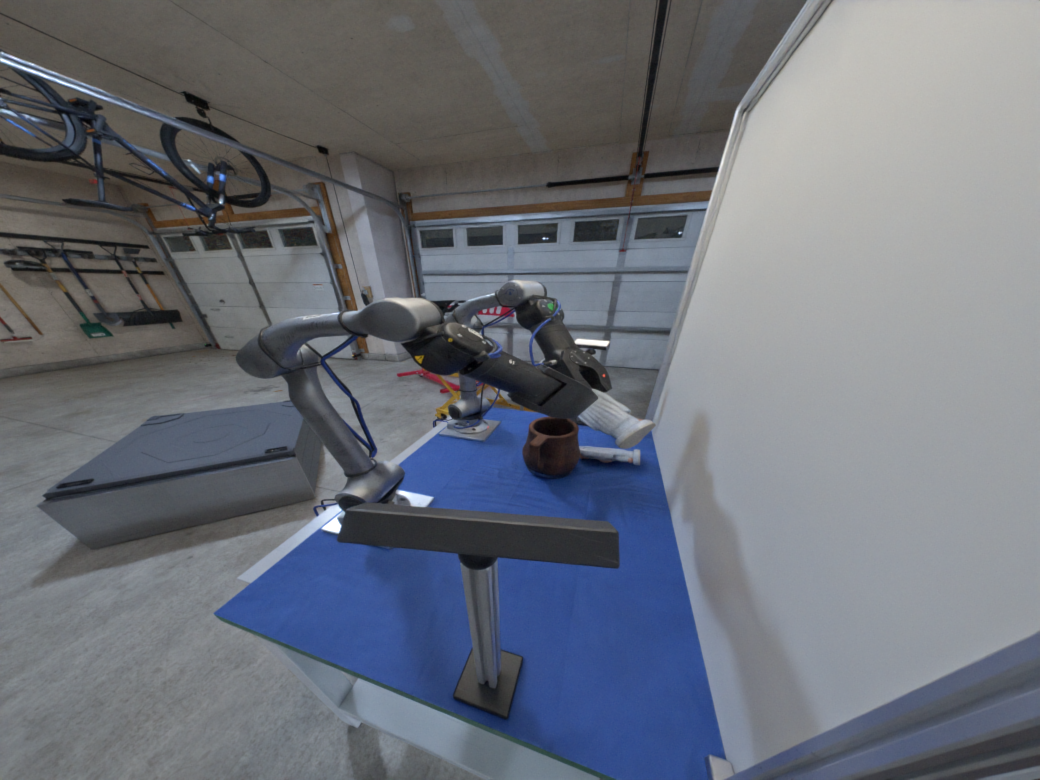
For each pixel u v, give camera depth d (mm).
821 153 320
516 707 327
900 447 183
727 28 1620
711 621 367
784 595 255
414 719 617
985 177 164
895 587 171
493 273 3777
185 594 1045
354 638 391
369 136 2776
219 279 4359
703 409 529
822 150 320
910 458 176
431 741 587
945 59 200
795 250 335
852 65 296
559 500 644
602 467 762
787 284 338
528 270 3657
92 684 808
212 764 673
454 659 369
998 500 136
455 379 3480
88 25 1598
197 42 1709
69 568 1142
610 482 704
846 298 248
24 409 2633
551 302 590
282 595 446
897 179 220
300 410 463
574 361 542
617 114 2426
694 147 2795
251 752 690
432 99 2230
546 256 3538
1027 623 121
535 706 328
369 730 724
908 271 199
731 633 321
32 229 3557
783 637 247
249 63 1870
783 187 390
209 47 1745
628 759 291
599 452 751
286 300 4212
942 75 200
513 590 453
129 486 1174
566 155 3083
